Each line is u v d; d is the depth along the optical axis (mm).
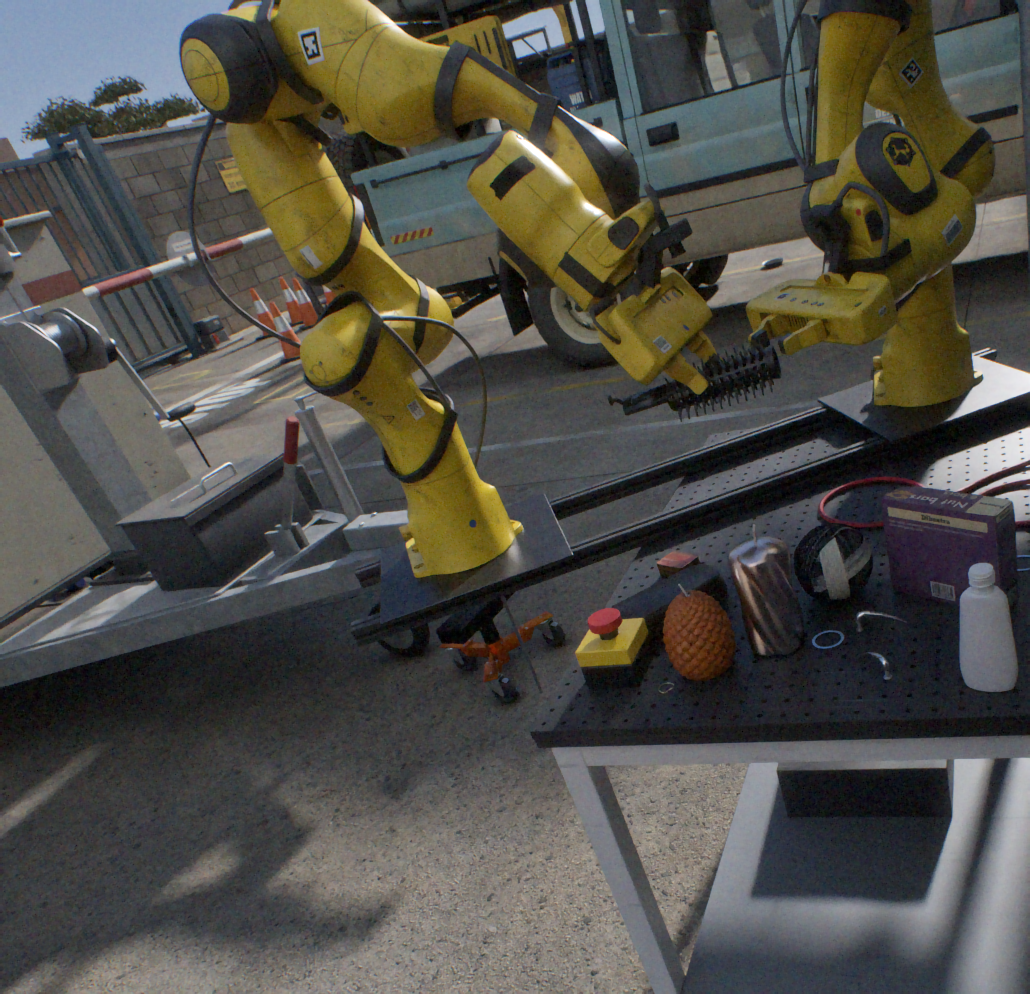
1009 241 5643
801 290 1060
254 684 2986
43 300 2714
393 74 964
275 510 2571
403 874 2019
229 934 1989
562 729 1024
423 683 2723
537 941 1761
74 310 2801
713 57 5560
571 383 5284
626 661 1042
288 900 2037
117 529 2597
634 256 966
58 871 2348
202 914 2067
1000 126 4204
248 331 11029
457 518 1343
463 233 5202
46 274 2725
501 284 5298
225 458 5765
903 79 1259
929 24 1245
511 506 1557
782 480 1402
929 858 1402
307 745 2581
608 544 1363
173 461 3103
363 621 1323
